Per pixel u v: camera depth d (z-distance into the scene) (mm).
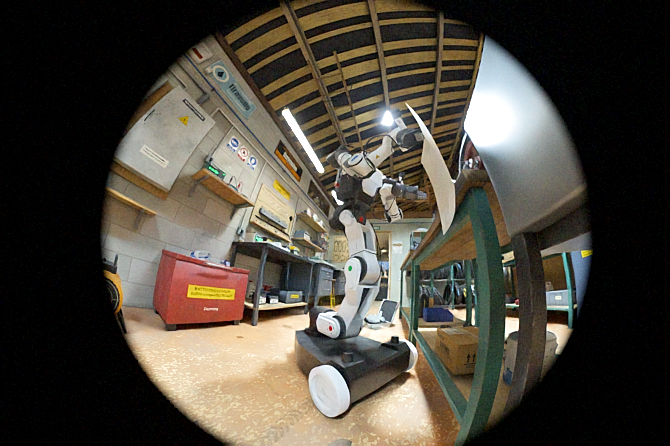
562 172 65
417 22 1042
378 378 480
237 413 252
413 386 521
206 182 1152
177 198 951
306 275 2510
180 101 679
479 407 135
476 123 200
